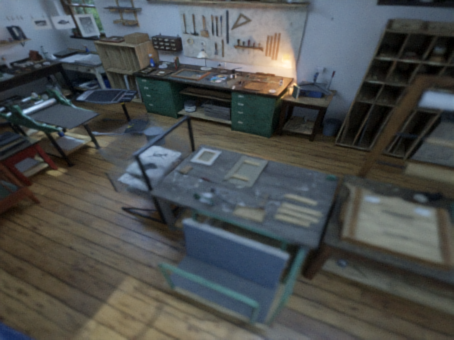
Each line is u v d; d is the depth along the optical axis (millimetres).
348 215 1769
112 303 2222
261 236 2551
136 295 2271
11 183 2954
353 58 3455
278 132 4184
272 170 2424
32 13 4680
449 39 2905
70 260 2542
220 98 4192
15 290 2321
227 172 2412
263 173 2394
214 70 4260
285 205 2066
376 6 2960
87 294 2284
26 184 3325
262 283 2140
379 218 1745
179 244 2664
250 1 3329
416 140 3413
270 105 3669
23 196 2927
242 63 4139
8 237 2762
